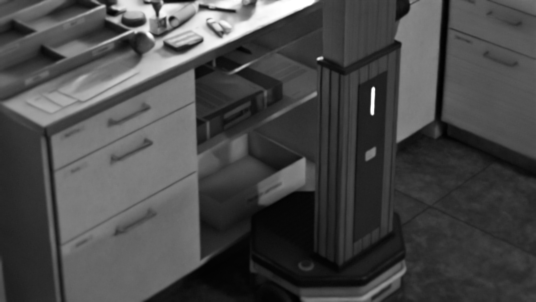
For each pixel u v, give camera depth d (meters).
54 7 4.034
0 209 3.826
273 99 4.393
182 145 3.970
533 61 4.713
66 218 3.675
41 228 3.697
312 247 4.106
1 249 3.908
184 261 4.161
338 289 3.998
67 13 4.031
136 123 3.777
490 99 4.914
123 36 3.923
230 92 4.325
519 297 4.289
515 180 4.938
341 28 3.649
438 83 5.092
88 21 3.977
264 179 4.495
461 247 4.540
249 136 4.816
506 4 4.708
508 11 4.712
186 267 4.179
